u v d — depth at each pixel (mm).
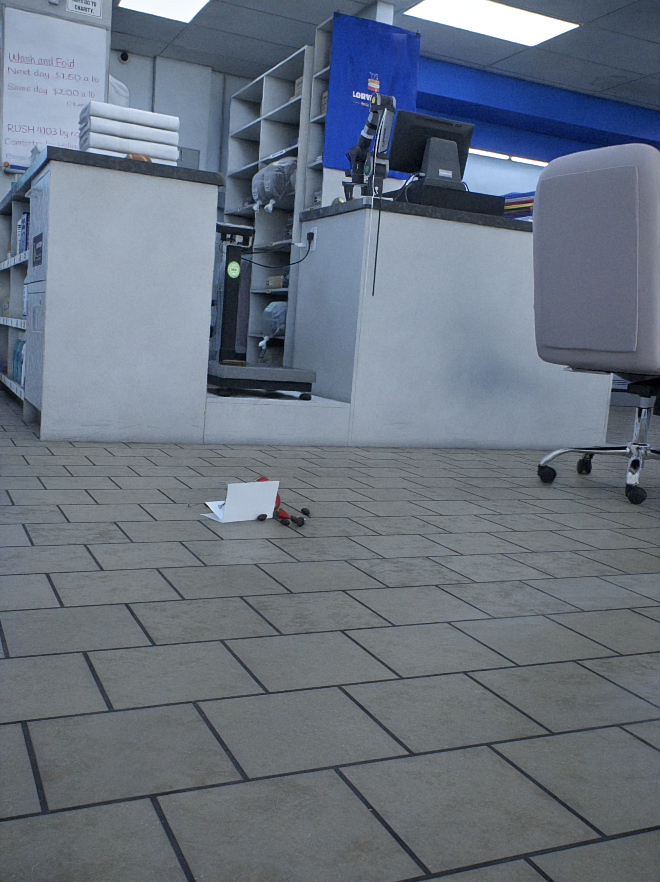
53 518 2056
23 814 838
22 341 4276
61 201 3214
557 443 4330
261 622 1432
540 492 2992
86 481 2552
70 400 3322
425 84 7442
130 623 1381
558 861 829
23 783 892
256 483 2172
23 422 3817
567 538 2275
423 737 1062
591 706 1197
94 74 5260
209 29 7165
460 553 2017
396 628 1454
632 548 2217
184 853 794
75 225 3245
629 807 938
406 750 1024
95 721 1038
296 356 4382
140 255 3357
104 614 1414
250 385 3692
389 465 3360
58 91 5190
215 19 6925
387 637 1407
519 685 1250
